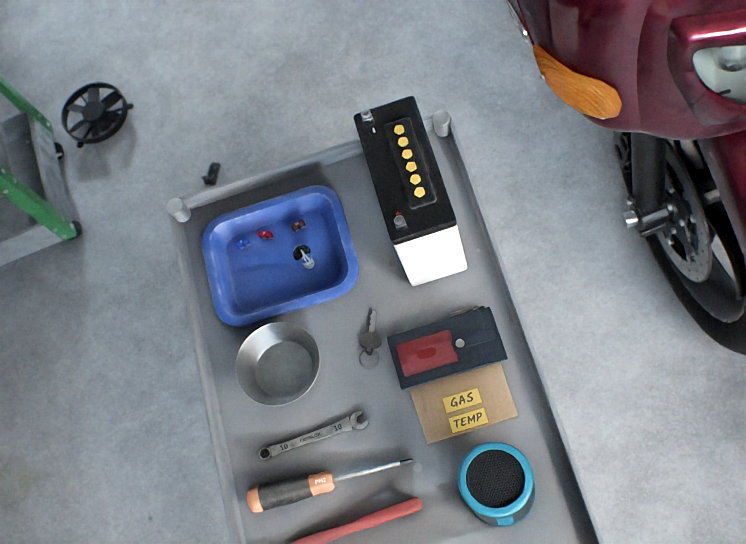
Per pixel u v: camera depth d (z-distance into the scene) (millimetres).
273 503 1051
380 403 1096
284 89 2235
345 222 1168
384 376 1107
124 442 1967
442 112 1196
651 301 1863
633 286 1882
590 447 1777
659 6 907
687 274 1640
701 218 1455
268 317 1140
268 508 1056
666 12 912
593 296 1890
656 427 1768
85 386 2035
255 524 1070
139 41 2381
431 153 1035
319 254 1183
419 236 1008
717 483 1709
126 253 2145
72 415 2015
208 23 2359
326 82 2219
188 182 2187
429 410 1077
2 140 1925
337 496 1063
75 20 2451
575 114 2057
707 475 1718
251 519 1073
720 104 1016
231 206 1239
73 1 2478
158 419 1972
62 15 2467
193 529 1867
